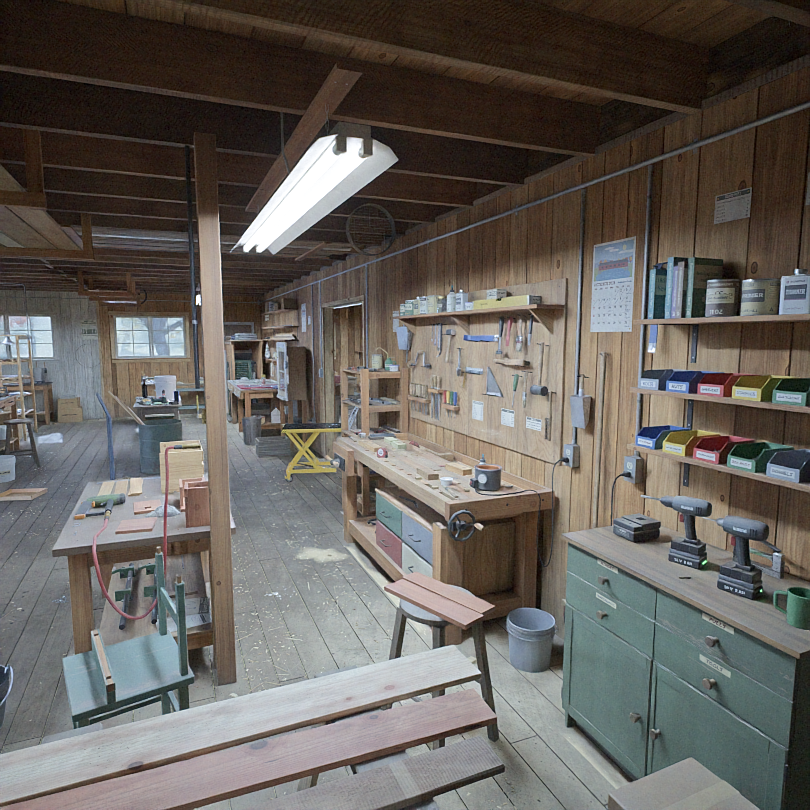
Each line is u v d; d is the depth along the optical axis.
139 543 2.709
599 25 2.040
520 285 3.435
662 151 2.448
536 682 2.851
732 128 2.145
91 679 2.115
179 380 12.529
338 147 1.849
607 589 2.211
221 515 2.728
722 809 1.524
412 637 3.277
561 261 3.100
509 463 3.673
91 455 8.276
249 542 4.786
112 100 2.538
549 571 3.332
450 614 2.220
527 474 3.492
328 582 4.009
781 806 1.600
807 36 1.907
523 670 2.941
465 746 1.449
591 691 2.326
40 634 3.310
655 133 2.477
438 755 1.418
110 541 2.673
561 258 3.099
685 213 2.354
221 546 2.744
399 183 3.720
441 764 1.389
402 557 3.696
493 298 3.551
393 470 3.659
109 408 12.062
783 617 1.705
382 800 1.281
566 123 2.739
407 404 5.147
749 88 2.076
